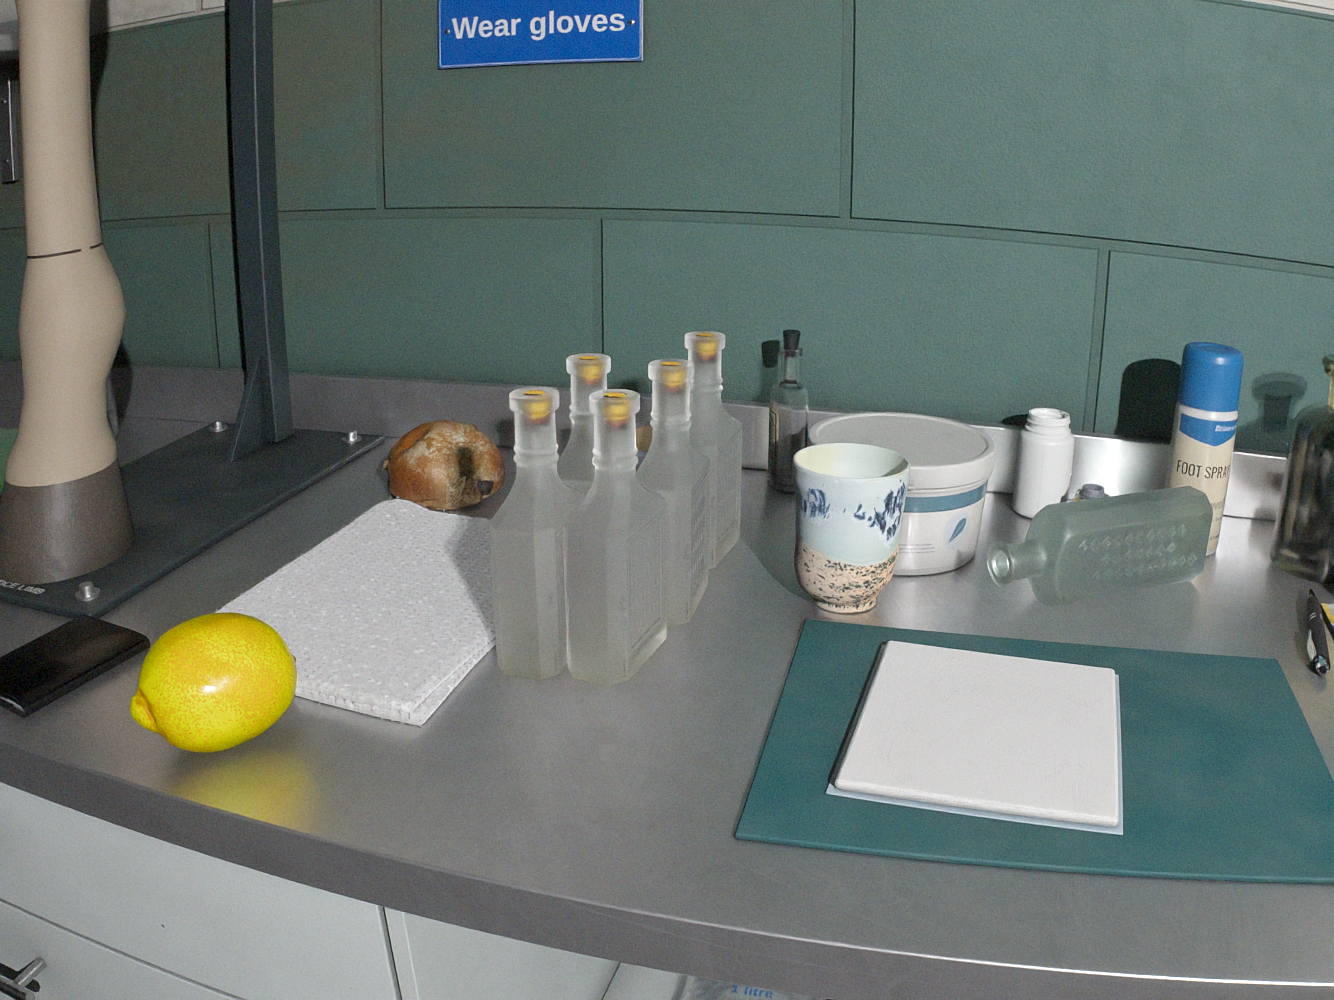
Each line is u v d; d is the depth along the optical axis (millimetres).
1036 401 963
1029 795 533
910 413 904
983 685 639
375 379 1117
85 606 730
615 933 483
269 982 630
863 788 548
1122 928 449
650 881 494
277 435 1087
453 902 504
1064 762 559
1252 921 443
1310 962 411
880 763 565
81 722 600
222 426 1141
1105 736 581
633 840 523
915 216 940
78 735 586
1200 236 875
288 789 553
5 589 751
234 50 960
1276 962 415
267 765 572
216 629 566
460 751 594
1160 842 499
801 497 735
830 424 877
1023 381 961
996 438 968
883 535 727
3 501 775
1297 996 403
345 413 1138
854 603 749
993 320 951
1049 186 899
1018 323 945
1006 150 899
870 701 625
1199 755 569
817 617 751
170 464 1031
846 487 709
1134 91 850
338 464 1035
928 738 586
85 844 641
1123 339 923
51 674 630
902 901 477
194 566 821
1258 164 839
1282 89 810
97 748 575
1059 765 557
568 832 528
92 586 745
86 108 752
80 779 560
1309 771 545
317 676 646
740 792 561
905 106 910
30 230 747
